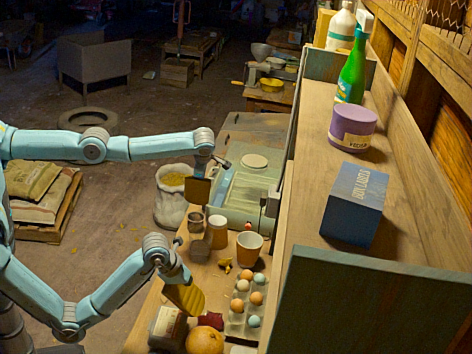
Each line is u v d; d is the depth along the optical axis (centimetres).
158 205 300.5
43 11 867.7
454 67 63.4
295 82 360.7
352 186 61.4
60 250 271.3
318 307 45.1
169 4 1194.6
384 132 100.2
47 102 483.2
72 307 113.5
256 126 297.6
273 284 92.7
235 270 157.0
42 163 293.5
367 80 127.2
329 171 79.5
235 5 1044.3
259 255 165.9
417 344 45.7
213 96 553.0
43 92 510.0
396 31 110.4
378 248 60.6
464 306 41.8
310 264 42.4
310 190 72.8
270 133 285.8
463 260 47.0
